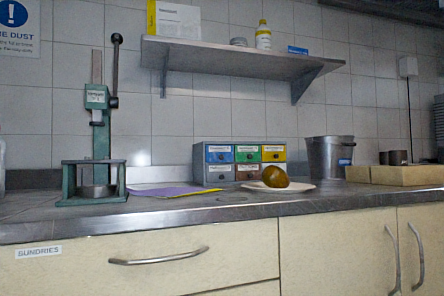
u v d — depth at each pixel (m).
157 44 0.959
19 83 1.041
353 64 1.607
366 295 0.674
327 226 0.647
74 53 1.110
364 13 1.671
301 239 0.621
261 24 1.179
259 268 0.582
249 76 1.346
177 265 0.524
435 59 1.855
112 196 0.640
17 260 0.440
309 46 1.507
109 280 0.483
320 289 0.630
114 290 0.485
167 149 1.215
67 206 0.576
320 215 0.642
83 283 0.469
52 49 1.084
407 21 1.780
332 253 0.647
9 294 0.434
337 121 1.544
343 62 1.203
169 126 1.223
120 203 0.602
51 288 0.453
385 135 1.661
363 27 1.650
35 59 1.063
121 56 1.171
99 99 0.657
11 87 1.031
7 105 1.024
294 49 1.163
